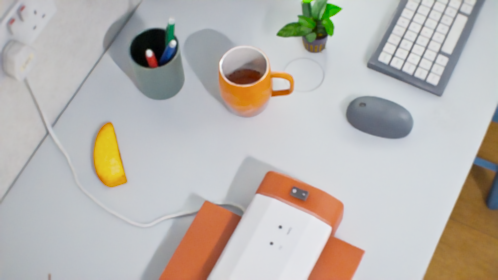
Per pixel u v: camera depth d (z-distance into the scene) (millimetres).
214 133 1330
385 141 1312
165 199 1278
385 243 1232
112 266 1229
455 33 1384
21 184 1298
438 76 1346
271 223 1180
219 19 1436
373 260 1220
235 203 1258
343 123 1330
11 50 1115
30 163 1315
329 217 1188
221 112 1348
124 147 1323
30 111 1271
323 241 1175
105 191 1288
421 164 1291
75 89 1377
